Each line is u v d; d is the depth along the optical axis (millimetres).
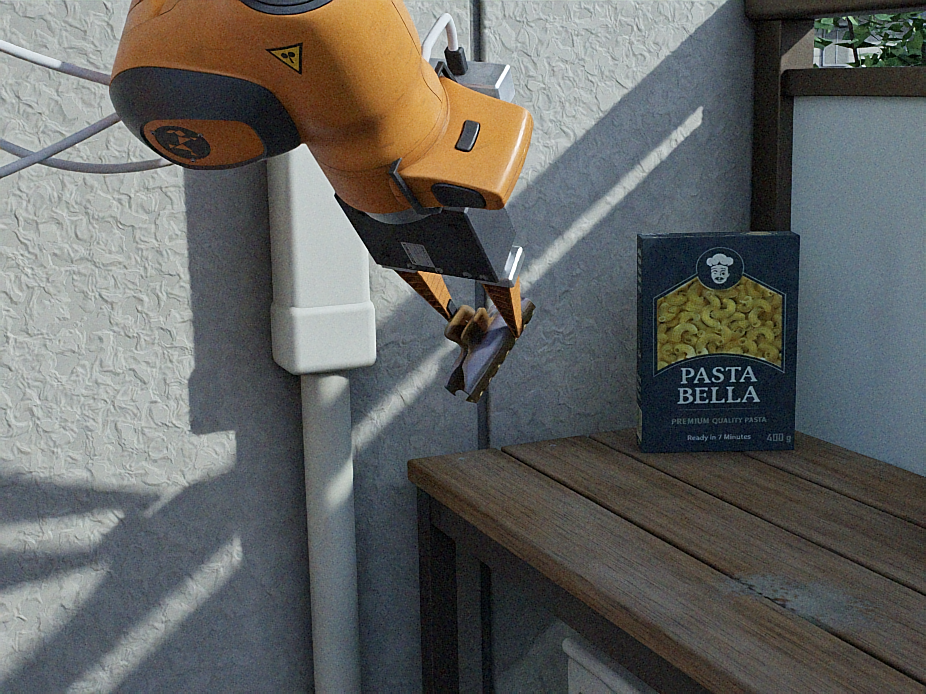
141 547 1138
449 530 1130
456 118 800
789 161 1285
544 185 1234
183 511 1148
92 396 1100
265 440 1167
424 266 924
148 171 1088
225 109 731
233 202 1120
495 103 805
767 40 1276
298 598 1204
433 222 861
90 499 1114
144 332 1108
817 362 1282
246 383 1151
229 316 1135
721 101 1296
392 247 913
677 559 929
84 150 1065
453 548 1183
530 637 1311
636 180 1273
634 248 1284
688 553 948
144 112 744
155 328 1112
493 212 880
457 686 1208
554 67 1219
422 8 1159
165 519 1142
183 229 1107
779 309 1165
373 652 1244
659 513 1027
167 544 1147
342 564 1160
